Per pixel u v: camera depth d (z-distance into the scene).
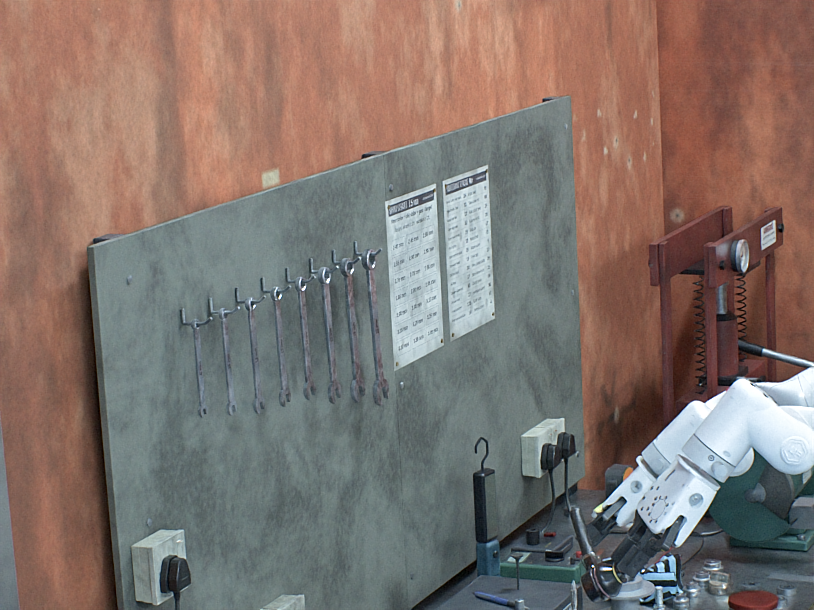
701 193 5.127
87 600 2.987
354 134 3.678
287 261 3.390
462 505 4.045
